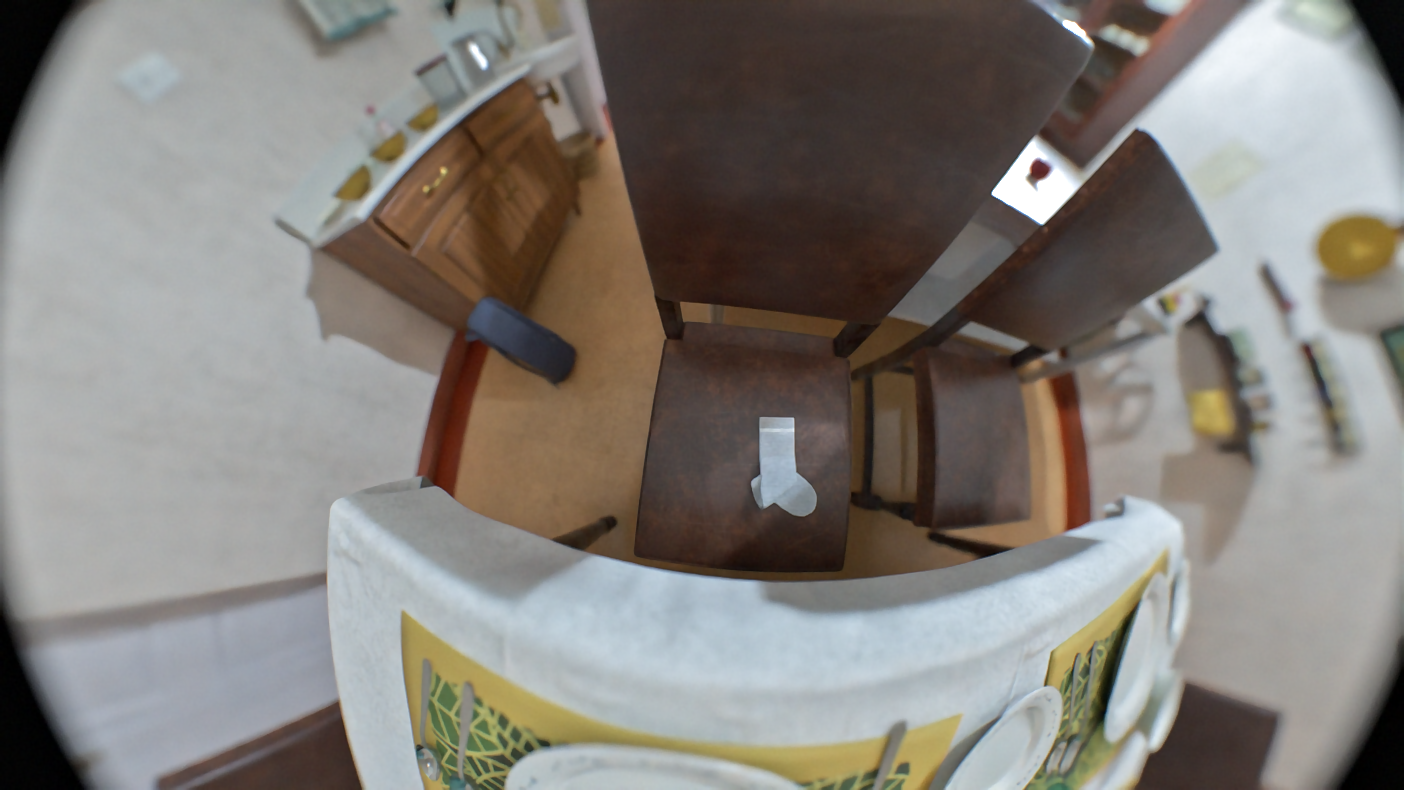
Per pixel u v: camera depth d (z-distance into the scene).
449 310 0.729
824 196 0.201
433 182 0.413
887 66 0.092
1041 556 0.181
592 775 0.075
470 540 0.190
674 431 0.461
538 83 0.678
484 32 0.316
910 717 0.090
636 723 0.100
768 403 0.471
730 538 0.407
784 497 0.419
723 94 0.133
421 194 0.393
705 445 0.451
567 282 1.110
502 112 0.520
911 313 0.783
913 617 0.151
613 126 0.168
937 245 0.222
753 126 0.154
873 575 0.745
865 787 0.068
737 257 0.292
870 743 0.085
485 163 0.554
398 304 0.635
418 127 0.331
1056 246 0.197
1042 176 0.291
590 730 0.094
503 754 0.075
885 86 0.104
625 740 0.092
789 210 0.223
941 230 0.202
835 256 0.266
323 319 0.363
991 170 0.129
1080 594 0.099
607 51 0.107
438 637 0.107
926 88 0.095
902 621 0.149
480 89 0.442
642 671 0.116
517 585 0.158
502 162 0.624
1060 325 0.298
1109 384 0.626
